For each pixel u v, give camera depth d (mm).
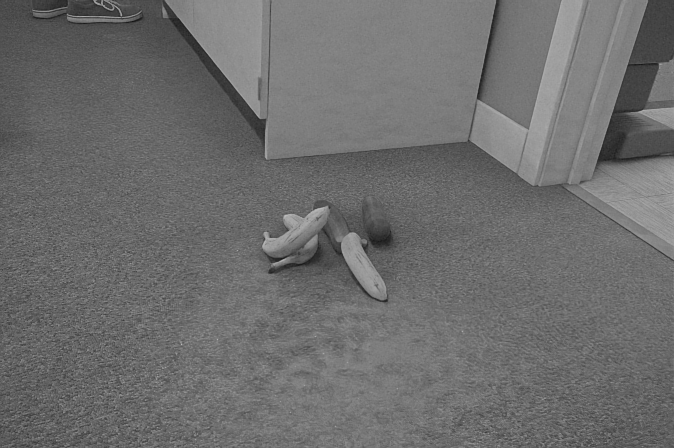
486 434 851
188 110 1766
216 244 1194
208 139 1608
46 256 1116
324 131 1555
